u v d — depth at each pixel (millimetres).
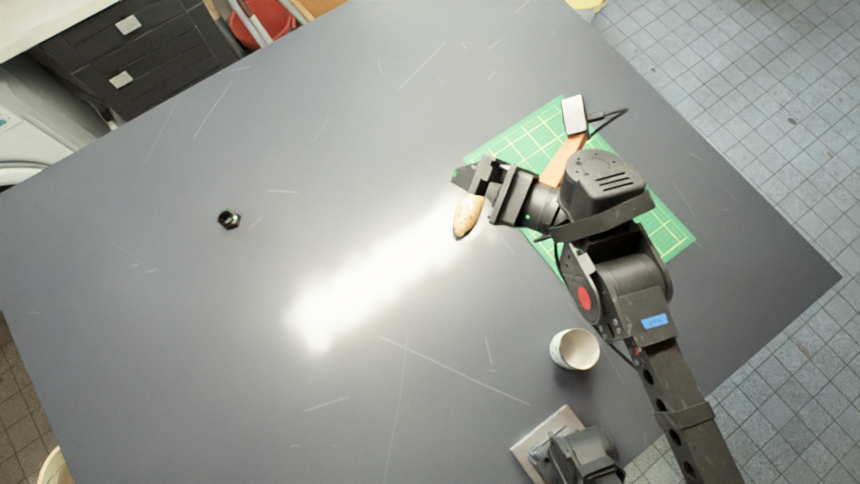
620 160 433
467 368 885
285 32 1912
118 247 964
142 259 955
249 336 906
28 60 1618
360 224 976
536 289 931
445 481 826
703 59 2164
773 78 2128
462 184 496
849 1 2266
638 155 1021
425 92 1074
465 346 898
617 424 853
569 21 1134
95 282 941
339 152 1028
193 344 902
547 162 1014
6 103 1230
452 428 853
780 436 1662
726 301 921
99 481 829
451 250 957
